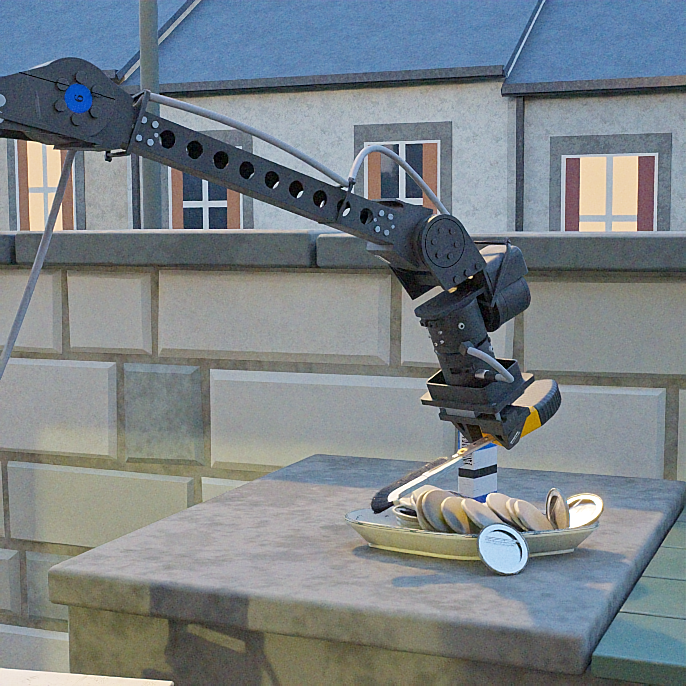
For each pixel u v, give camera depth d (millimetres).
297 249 1851
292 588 1190
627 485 1642
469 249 1235
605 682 1072
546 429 1750
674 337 1670
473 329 1250
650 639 1087
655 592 1224
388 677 1152
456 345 1252
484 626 1090
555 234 1705
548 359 1740
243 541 1366
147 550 1331
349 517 1343
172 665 1244
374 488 1633
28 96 976
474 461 1460
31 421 2097
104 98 1010
